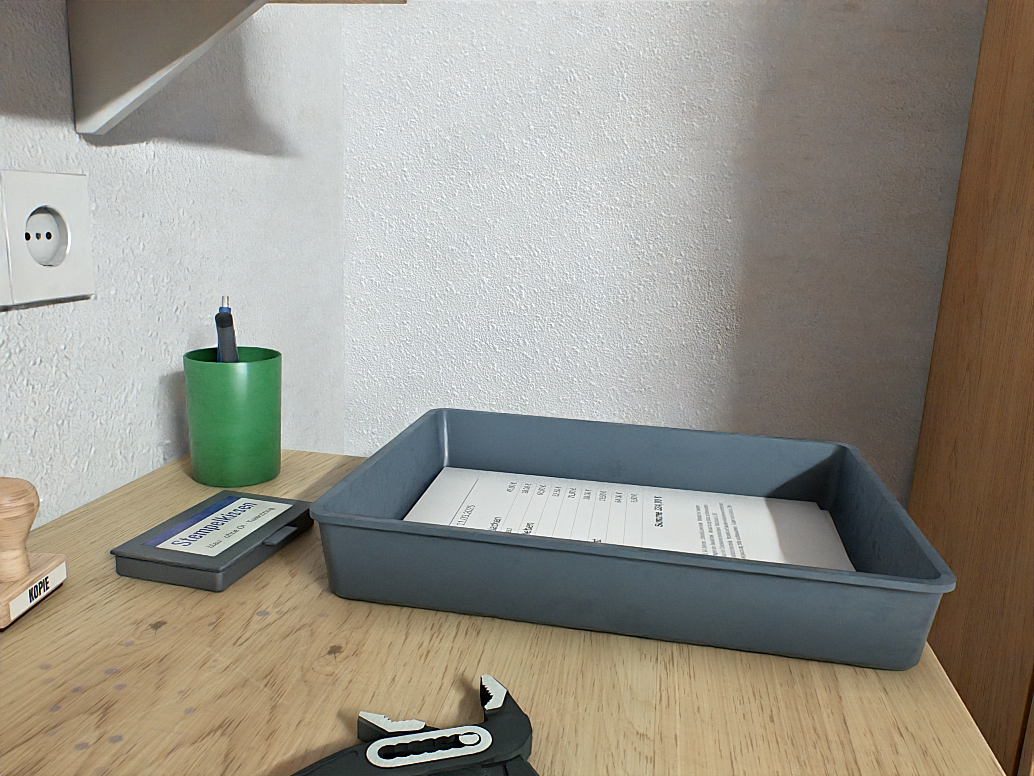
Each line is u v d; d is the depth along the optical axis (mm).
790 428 1007
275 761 333
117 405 647
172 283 705
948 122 906
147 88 560
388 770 311
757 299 983
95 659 400
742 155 952
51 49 550
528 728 340
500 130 997
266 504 563
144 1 548
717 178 962
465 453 689
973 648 759
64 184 558
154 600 460
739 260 977
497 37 975
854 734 367
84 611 445
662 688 396
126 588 472
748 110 941
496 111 993
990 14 851
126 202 638
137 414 672
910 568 449
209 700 371
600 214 996
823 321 974
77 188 571
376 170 1035
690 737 360
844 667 422
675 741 357
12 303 523
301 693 380
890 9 894
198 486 641
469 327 1055
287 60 875
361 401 1104
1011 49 788
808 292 970
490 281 1038
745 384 1006
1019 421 702
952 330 884
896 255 944
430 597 454
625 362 1028
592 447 669
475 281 1041
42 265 546
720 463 652
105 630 426
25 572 440
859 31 904
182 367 730
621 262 1003
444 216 1031
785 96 931
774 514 611
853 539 566
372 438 1113
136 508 591
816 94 925
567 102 976
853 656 417
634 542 547
